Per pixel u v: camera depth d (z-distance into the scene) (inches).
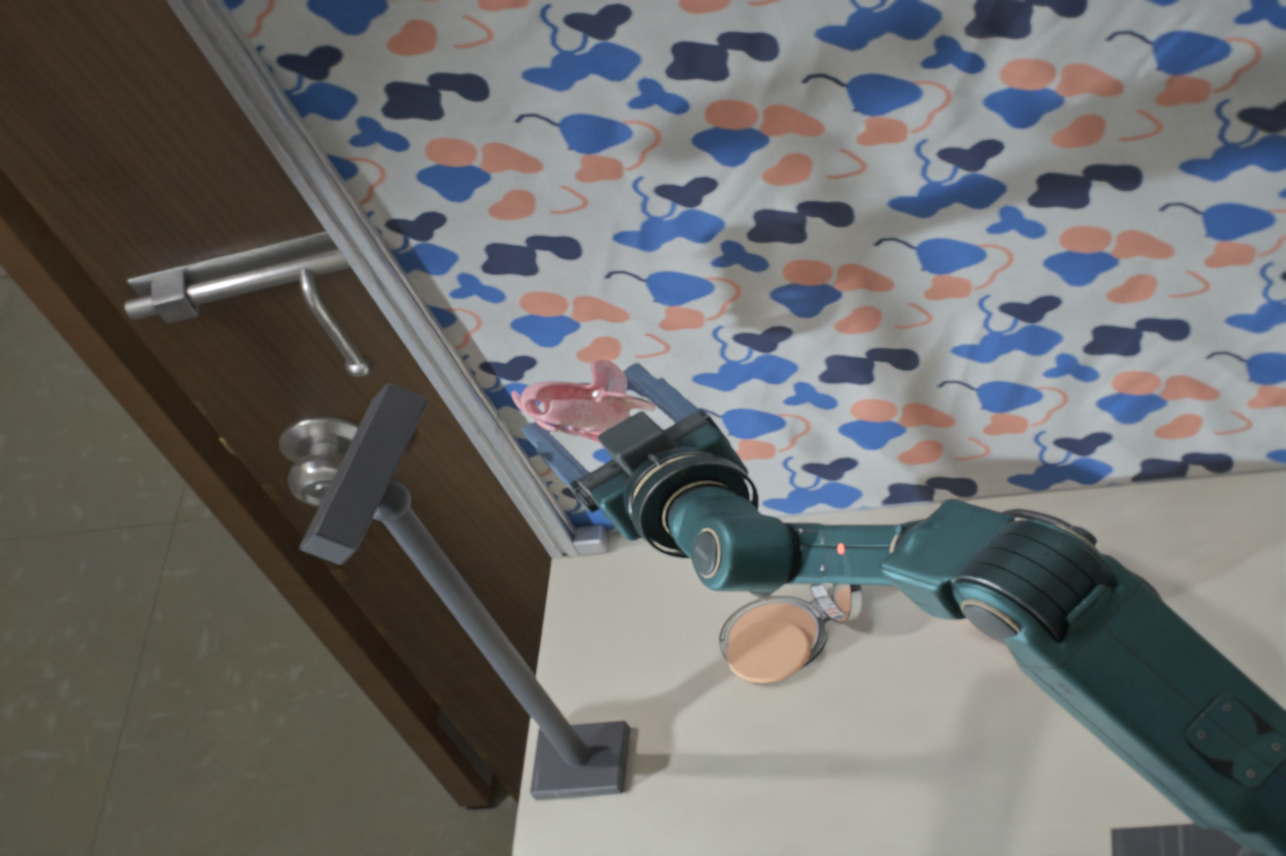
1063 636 56.07
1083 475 78.92
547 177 69.67
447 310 74.45
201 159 74.75
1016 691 75.61
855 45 65.08
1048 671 56.41
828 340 74.48
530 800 77.46
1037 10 63.78
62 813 125.30
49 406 143.15
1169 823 71.76
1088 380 75.22
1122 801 72.54
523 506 80.72
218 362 81.38
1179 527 77.77
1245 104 65.93
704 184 69.51
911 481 79.71
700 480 66.21
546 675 80.19
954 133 67.38
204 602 131.41
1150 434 77.08
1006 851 72.46
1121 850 69.53
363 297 79.71
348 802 121.46
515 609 92.71
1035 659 56.31
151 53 71.59
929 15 64.12
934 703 76.04
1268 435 76.77
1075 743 74.05
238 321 80.03
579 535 82.43
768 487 80.43
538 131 68.27
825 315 73.59
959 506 58.53
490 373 76.68
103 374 94.59
